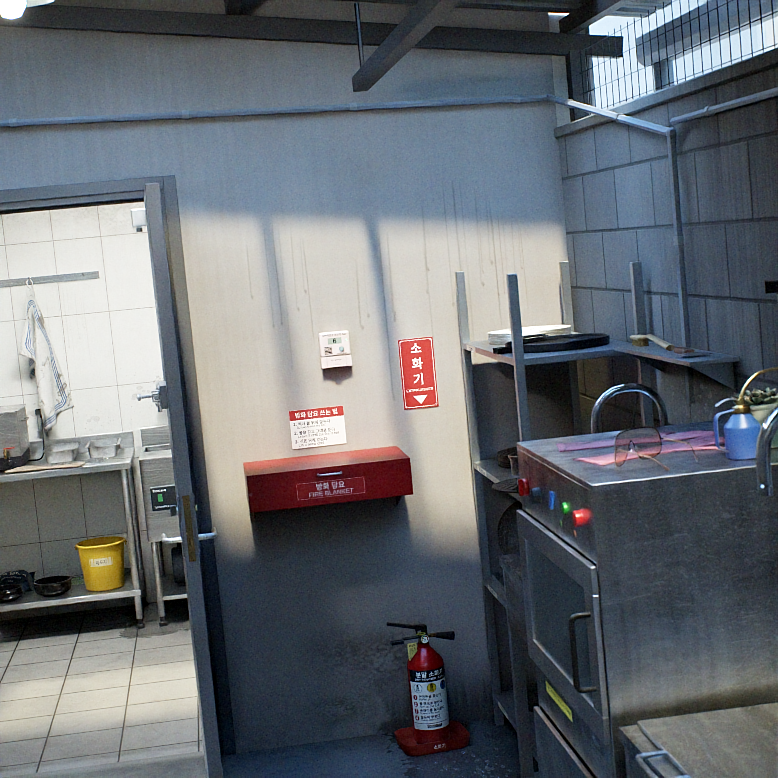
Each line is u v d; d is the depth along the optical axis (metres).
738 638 3.173
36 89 5.331
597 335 5.006
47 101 5.339
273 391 5.529
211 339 5.484
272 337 5.512
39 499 8.123
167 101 5.392
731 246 3.912
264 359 5.515
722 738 2.945
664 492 3.125
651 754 2.899
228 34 5.326
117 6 5.342
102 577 7.697
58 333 8.062
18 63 5.316
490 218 5.577
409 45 4.084
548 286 5.627
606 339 4.848
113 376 8.118
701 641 3.163
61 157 5.362
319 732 5.660
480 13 5.508
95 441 8.083
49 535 8.146
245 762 5.511
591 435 3.819
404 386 5.586
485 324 5.609
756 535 3.159
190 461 5.509
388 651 5.668
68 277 8.036
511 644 4.611
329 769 5.354
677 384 4.481
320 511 5.589
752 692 3.187
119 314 8.094
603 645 3.144
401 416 5.598
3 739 6.055
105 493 8.166
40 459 7.935
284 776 5.326
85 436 8.109
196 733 5.901
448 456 5.633
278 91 5.439
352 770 5.322
